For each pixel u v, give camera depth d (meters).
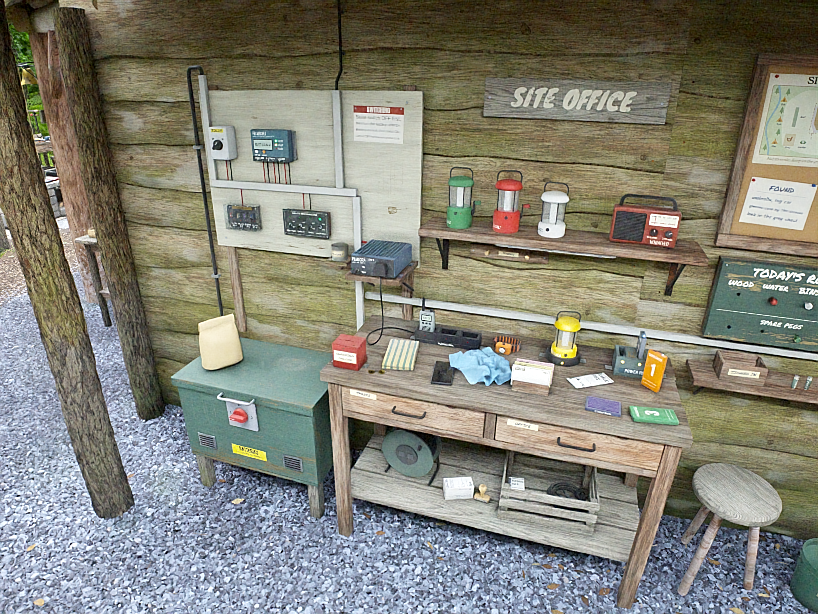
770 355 1.825
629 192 1.772
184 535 2.141
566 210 1.857
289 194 2.135
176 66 2.121
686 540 2.076
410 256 2.028
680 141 1.656
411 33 1.784
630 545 1.851
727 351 1.818
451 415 1.740
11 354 3.522
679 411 1.609
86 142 2.260
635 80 1.632
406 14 1.767
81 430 2.012
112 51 2.178
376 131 1.917
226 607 1.839
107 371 3.346
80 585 1.896
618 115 1.655
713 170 1.664
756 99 1.499
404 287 2.158
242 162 2.145
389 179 1.976
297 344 2.491
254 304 2.476
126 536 2.125
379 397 1.806
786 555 2.039
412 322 2.194
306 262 2.295
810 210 1.575
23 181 1.631
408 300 2.163
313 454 2.078
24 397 3.085
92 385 1.987
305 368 2.225
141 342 2.710
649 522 1.663
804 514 2.019
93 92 2.216
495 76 1.760
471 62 1.769
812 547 1.881
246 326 2.533
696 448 2.065
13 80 1.540
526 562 2.038
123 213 2.502
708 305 1.792
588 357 1.927
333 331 2.401
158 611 1.812
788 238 1.627
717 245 1.695
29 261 1.726
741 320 1.742
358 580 1.960
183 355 2.772
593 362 1.893
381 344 2.012
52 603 1.820
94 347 3.643
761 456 1.990
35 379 3.239
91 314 4.156
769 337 1.733
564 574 1.990
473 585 1.952
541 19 1.645
